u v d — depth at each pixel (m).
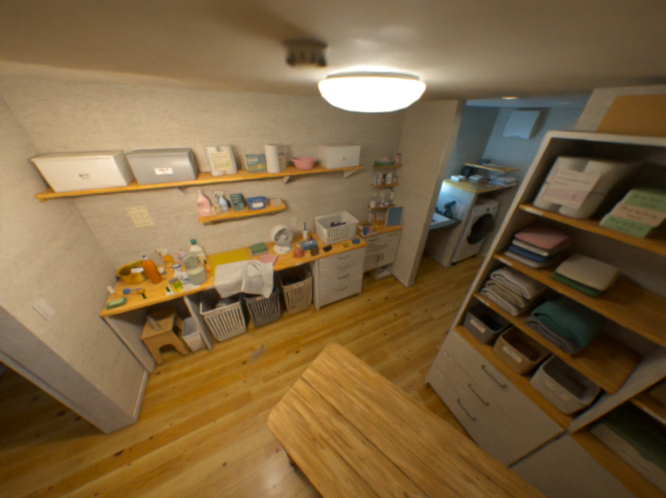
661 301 0.904
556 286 0.972
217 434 1.623
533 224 1.248
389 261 3.103
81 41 0.480
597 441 0.991
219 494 1.371
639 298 0.916
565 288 0.958
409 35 0.385
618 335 1.070
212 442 1.584
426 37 0.393
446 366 1.657
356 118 2.214
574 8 0.275
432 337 2.378
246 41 0.446
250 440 1.599
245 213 1.970
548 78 0.760
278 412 1.129
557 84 0.886
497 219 3.461
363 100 0.763
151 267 1.740
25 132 1.313
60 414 1.704
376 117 2.309
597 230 0.824
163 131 1.597
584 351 1.026
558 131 0.854
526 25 0.330
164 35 0.424
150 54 0.580
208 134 1.727
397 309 2.706
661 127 0.679
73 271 1.425
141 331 1.961
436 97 1.704
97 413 1.478
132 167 1.417
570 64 0.557
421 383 1.967
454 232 3.219
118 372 1.617
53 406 1.748
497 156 3.273
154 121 1.550
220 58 0.602
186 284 1.813
